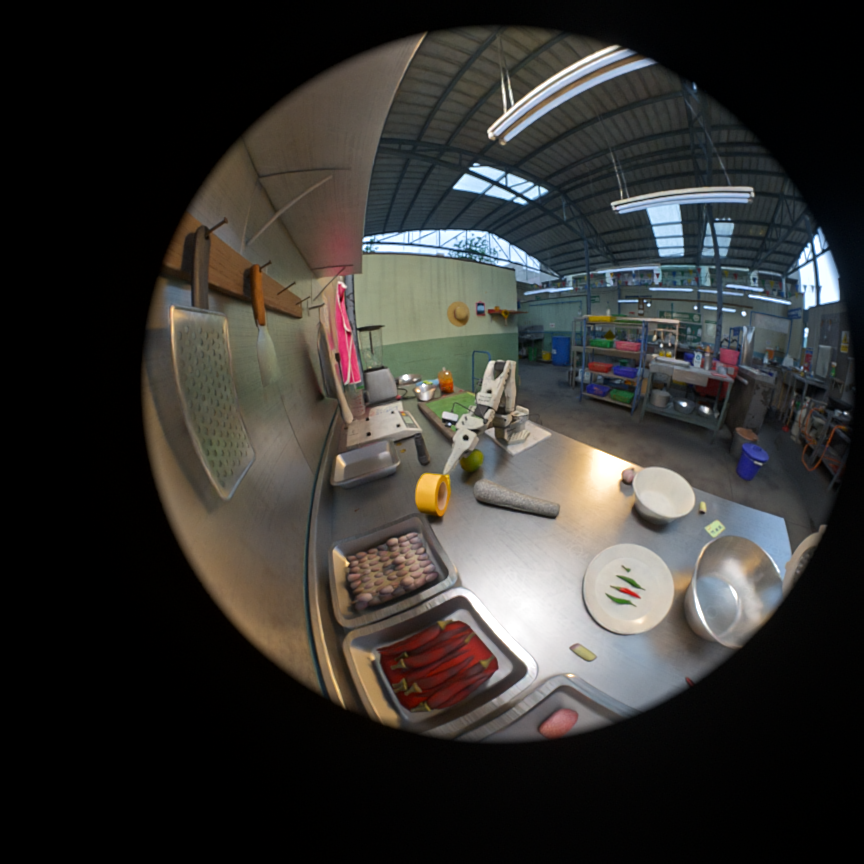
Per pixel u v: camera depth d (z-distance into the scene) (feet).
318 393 1.600
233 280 0.241
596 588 0.515
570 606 0.466
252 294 0.365
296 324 1.119
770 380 2.441
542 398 10.309
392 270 5.865
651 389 7.367
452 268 7.384
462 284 7.882
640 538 0.711
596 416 7.788
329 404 1.974
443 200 11.055
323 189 0.500
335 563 0.493
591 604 0.432
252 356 0.483
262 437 0.486
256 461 0.390
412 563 0.642
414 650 0.236
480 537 0.895
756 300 7.867
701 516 0.653
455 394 3.100
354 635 0.204
